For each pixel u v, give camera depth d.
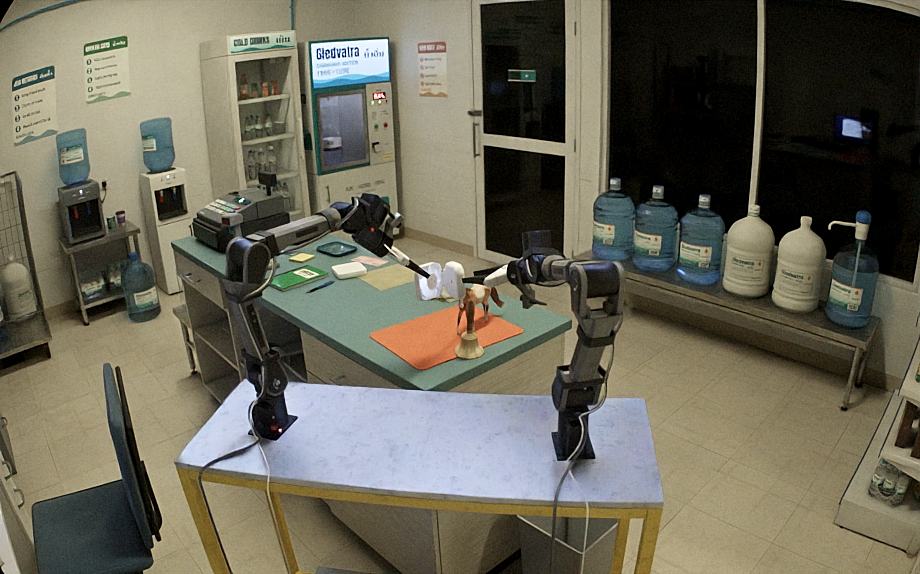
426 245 5.707
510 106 4.599
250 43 4.350
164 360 3.687
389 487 1.202
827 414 2.929
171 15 4.399
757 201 3.479
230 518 2.380
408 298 2.155
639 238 3.703
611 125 4.075
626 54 3.824
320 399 1.513
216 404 3.214
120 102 4.324
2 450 2.394
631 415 1.415
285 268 2.482
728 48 3.314
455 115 5.035
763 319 3.521
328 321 1.992
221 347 2.914
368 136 5.343
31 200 3.974
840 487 2.387
